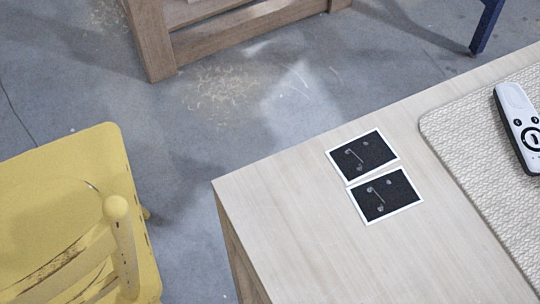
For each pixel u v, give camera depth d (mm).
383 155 647
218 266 1421
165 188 1545
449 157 643
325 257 581
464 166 636
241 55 1812
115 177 1046
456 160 641
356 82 1751
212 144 1624
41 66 1794
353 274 570
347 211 610
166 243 1455
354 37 1857
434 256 580
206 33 1731
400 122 675
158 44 1616
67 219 1002
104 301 914
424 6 1946
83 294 753
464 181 625
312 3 1849
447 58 1810
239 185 628
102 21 1904
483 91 697
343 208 612
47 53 1826
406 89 1737
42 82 1756
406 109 686
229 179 632
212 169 1578
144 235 982
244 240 591
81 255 561
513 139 639
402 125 673
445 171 637
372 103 1706
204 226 1483
